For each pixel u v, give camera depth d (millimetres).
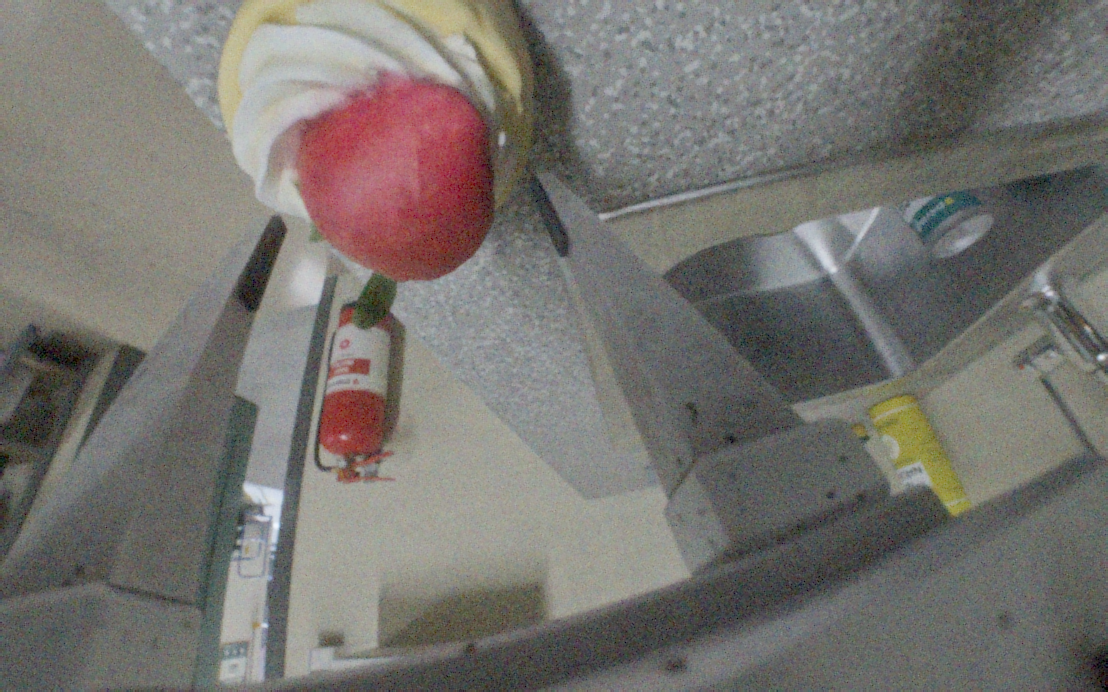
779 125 139
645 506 823
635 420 66
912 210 294
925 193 176
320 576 874
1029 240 267
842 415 564
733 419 51
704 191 161
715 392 54
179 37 86
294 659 784
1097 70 124
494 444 963
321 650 761
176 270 1236
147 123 823
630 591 747
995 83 127
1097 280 298
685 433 50
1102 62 122
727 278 511
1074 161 164
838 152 153
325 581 866
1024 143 150
